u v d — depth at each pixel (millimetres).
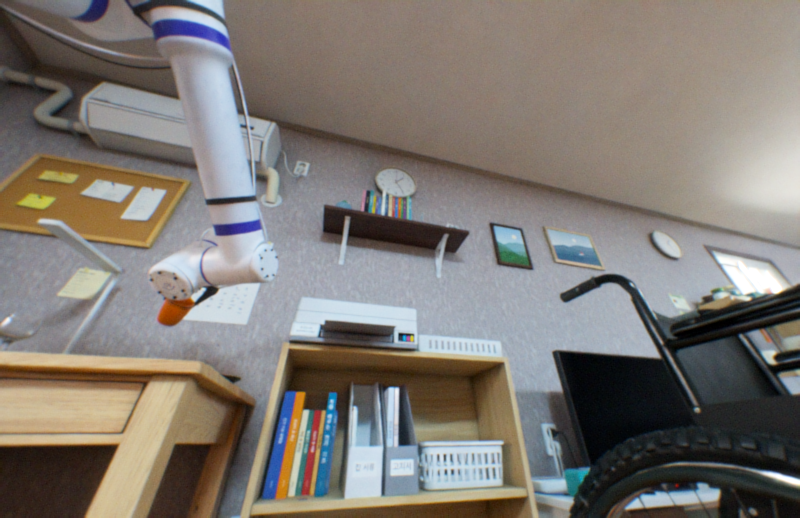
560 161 2158
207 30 540
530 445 1218
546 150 2075
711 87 1715
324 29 1454
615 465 467
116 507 427
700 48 1543
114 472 446
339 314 949
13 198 1166
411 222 1460
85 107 1298
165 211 1319
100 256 965
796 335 1867
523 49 1538
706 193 2456
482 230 1873
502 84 1688
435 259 1628
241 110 1802
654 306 1944
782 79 1681
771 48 1546
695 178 2313
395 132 1942
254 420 1001
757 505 378
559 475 1057
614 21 1439
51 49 1515
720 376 608
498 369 1078
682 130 1952
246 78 1645
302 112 1817
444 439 1104
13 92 1446
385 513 936
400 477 784
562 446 1254
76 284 1072
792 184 2379
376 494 749
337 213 1391
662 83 1692
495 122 1888
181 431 583
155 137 1375
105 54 1537
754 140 2023
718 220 2762
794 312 391
